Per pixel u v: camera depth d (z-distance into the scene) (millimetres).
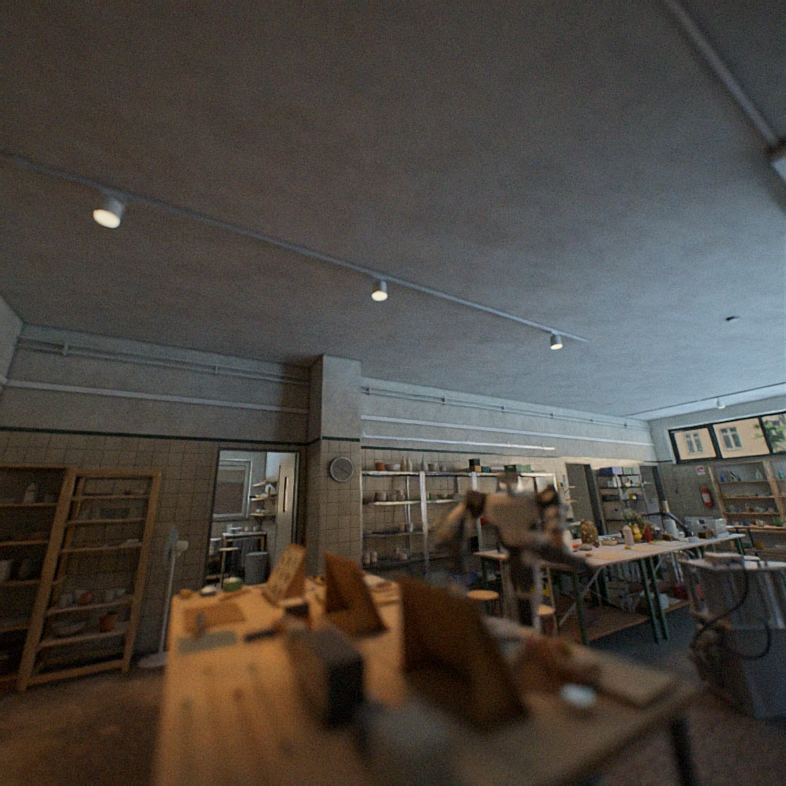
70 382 3782
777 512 7432
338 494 4329
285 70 1627
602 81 1708
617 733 863
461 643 1100
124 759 1978
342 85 1695
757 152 2089
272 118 1831
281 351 4640
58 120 1800
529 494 1900
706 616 2486
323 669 960
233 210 2397
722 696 2400
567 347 4795
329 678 946
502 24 1490
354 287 3306
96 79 1633
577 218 2560
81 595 3101
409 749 644
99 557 3512
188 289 3253
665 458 9411
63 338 3858
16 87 1650
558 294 3524
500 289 3410
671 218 2583
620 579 4912
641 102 1805
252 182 2193
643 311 3903
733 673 2395
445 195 2333
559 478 7334
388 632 1590
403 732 693
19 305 3410
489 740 857
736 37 1549
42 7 1387
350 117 1839
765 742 1942
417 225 2582
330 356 4809
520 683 1086
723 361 5496
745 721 2128
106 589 3471
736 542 4703
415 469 5647
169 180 2159
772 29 1523
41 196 2234
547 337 4474
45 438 3557
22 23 1431
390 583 2389
